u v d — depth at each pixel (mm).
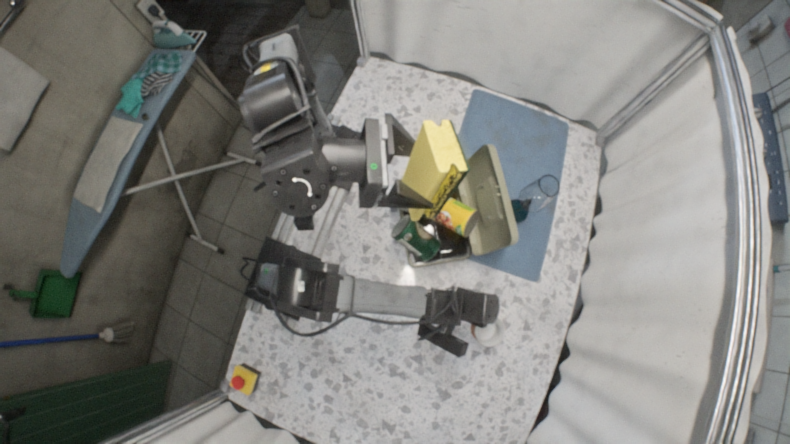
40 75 549
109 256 1114
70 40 634
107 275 1118
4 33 435
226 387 745
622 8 498
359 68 1001
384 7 792
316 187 282
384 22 858
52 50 590
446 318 567
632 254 629
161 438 464
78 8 609
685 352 367
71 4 581
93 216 806
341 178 361
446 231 832
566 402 657
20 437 557
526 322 798
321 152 316
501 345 786
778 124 711
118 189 835
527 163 901
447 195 416
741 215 295
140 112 897
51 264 802
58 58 620
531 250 841
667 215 532
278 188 273
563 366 747
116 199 837
